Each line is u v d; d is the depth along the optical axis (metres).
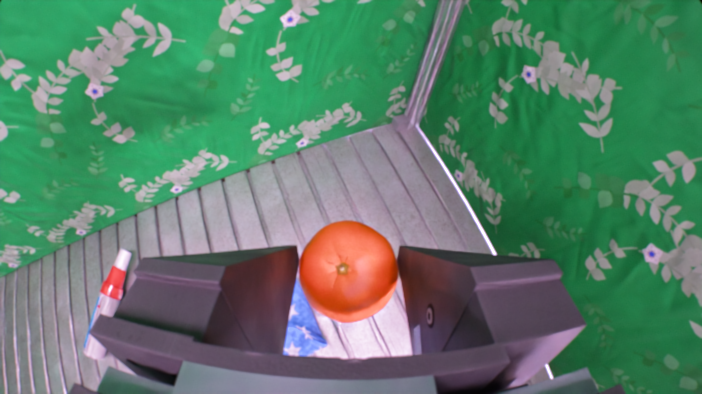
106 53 0.214
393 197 0.540
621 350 0.244
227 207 0.508
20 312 0.342
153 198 0.473
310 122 0.508
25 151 0.228
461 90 0.440
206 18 0.251
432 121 0.562
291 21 0.307
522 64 0.299
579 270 0.309
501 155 0.409
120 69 0.241
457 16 0.357
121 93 0.267
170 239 0.468
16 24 0.125
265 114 0.439
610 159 0.227
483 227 0.518
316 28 0.332
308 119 0.498
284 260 0.114
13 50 0.139
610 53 0.182
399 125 0.588
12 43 0.134
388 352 0.427
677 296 0.167
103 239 0.449
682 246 0.160
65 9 0.149
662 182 0.172
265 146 0.511
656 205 0.183
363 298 0.124
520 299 0.050
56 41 0.165
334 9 0.314
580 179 0.277
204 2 0.232
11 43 0.133
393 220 0.524
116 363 0.354
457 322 0.060
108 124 0.291
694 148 0.133
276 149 0.534
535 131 0.325
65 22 0.158
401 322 0.440
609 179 0.235
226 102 0.378
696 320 0.145
